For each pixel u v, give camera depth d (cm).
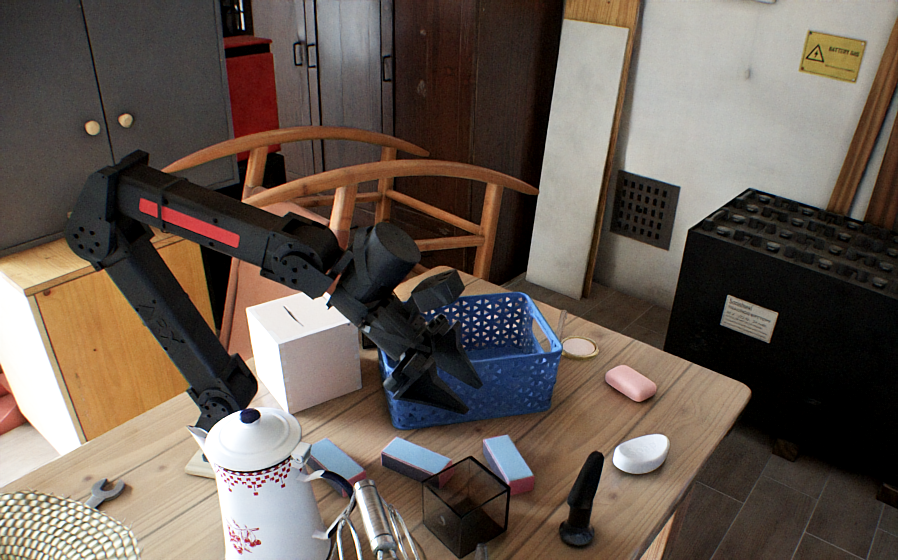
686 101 254.6
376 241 70.0
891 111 211.9
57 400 160.8
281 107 310.7
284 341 95.3
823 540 187.7
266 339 98.5
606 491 92.4
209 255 235.1
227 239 71.0
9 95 139.9
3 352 182.0
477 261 180.5
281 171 247.4
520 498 90.3
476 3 224.4
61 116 151.0
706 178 263.8
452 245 169.3
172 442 94.3
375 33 256.1
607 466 96.8
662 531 120.2
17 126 143.7
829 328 191.6
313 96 292.9
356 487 62.2
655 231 287.5
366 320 75.9
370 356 116.8
